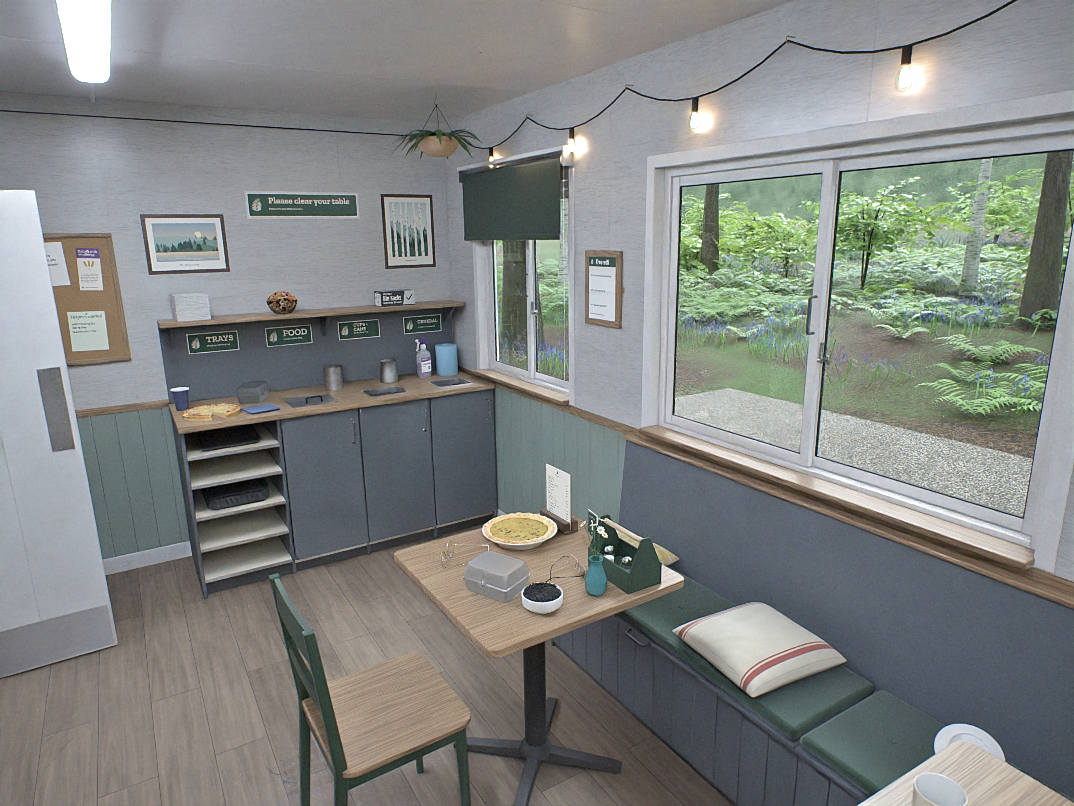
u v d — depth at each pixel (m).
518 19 2.240
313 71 2.891
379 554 3.975
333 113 3.875
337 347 4.181
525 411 3.887
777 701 1.991
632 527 3.053
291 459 3.607
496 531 2.389
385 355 4.351
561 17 2.227
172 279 3.674
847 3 1.958
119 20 2.181
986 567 1.808
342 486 3.784
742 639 2.115
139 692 2.796
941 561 1.907
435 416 3.998
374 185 4.134
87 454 3.625
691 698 2.252
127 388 3.665
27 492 2.815
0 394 2.703
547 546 2.351
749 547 2.489
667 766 2.361
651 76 2.668
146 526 3.843
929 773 1.226
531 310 3.807
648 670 2.435
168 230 3.614
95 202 3.430
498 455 4.258
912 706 1.966
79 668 2.960
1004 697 1.786
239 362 3.905
